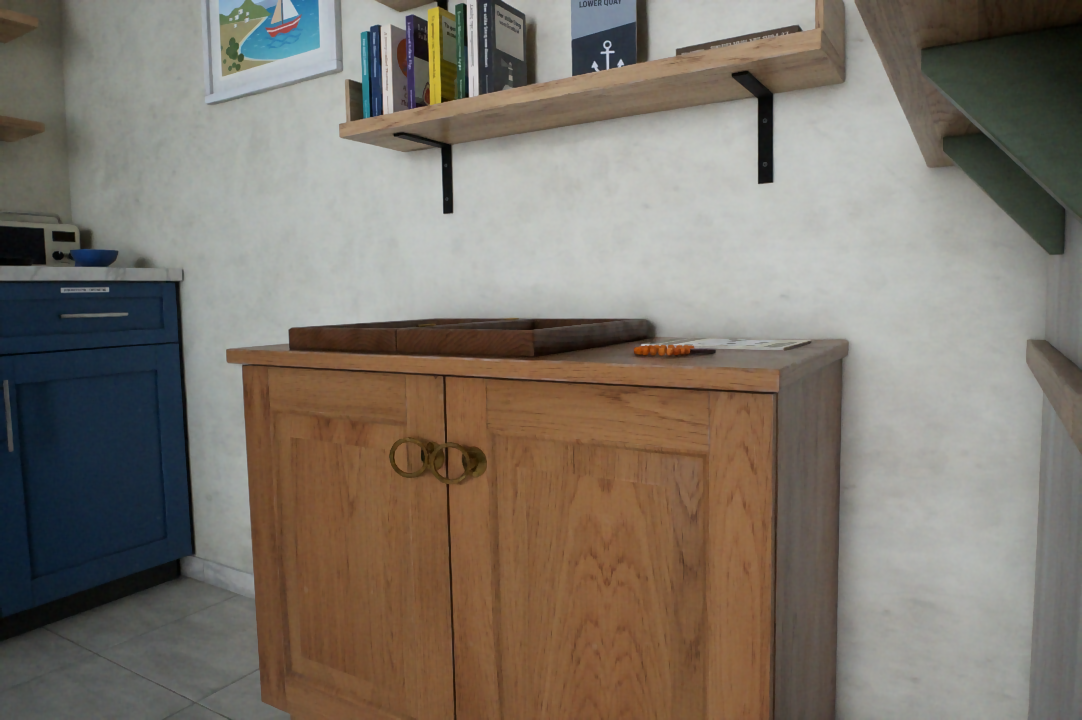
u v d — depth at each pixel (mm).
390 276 1628
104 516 1895
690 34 1223
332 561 1156
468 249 1506
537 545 942
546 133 1386
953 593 1078
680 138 1247
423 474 1036
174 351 2045
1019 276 1003
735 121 1195
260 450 1229
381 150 1613
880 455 1118
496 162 1452
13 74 2196
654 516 851
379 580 1103
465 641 1019
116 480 1920
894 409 1102
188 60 1960
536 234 1416
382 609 1104
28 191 2243
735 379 763
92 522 1869
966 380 1048
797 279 1163
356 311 1693
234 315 1937
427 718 1071
